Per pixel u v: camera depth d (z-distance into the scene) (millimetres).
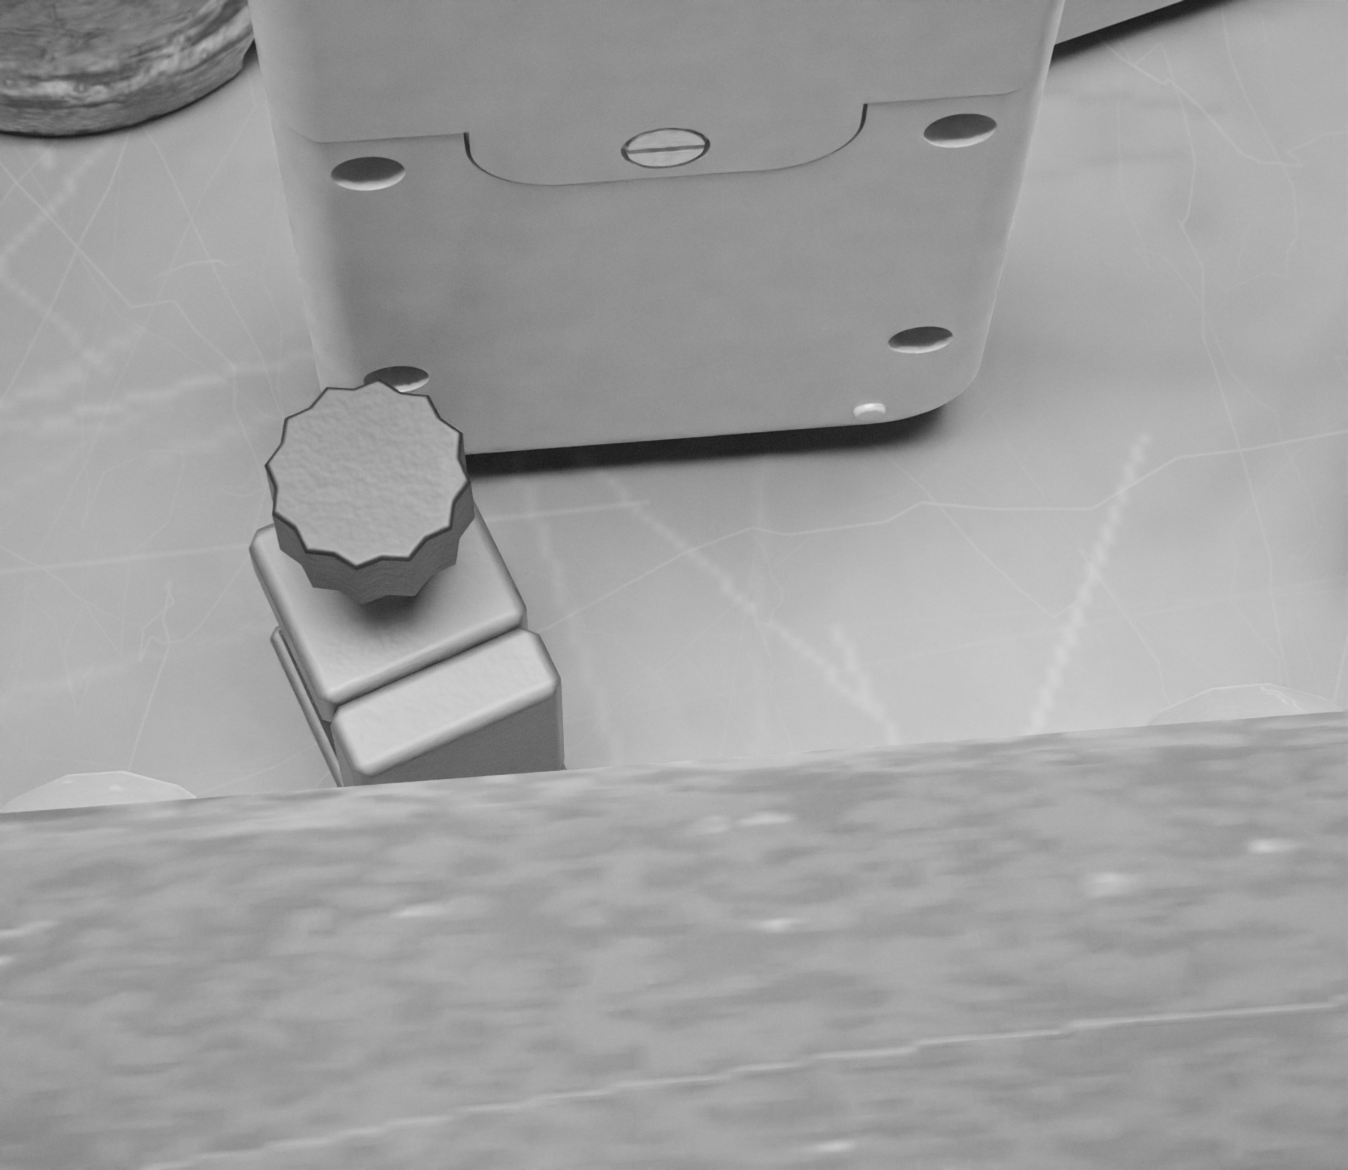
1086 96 418
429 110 317
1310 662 394
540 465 401
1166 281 410
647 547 398
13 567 396
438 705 359
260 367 405
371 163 332
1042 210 413
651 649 393
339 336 361
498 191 334
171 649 393
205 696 391
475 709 359
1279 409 404
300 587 363
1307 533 399
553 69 313
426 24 303
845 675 393
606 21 306
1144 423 404
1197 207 413
